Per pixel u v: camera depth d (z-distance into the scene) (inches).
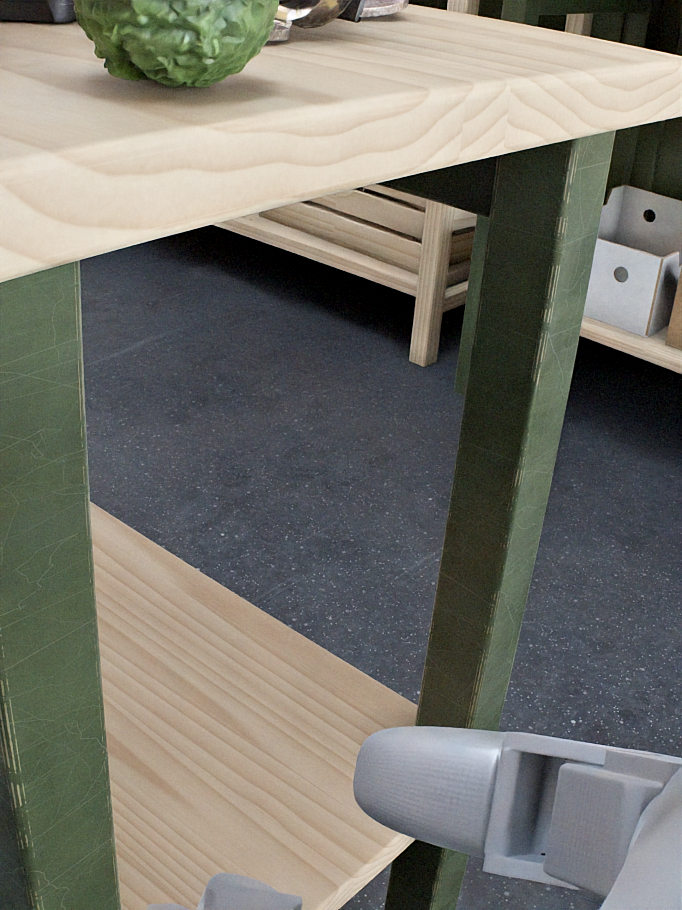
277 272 97.73
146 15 11.28
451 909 32.81
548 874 6.96
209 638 32.94
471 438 23.95
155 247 101.76
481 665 26.28
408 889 31.67
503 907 39.61
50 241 10.02
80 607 14.13
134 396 74.36
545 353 22.04
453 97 14.12
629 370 84.50
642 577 59.58
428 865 30.57
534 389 22.40
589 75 16.78
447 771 7.65
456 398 77.60
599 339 69.15
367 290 95.28
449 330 88.62
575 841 6.74
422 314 80.07
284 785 27.90
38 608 13.52
